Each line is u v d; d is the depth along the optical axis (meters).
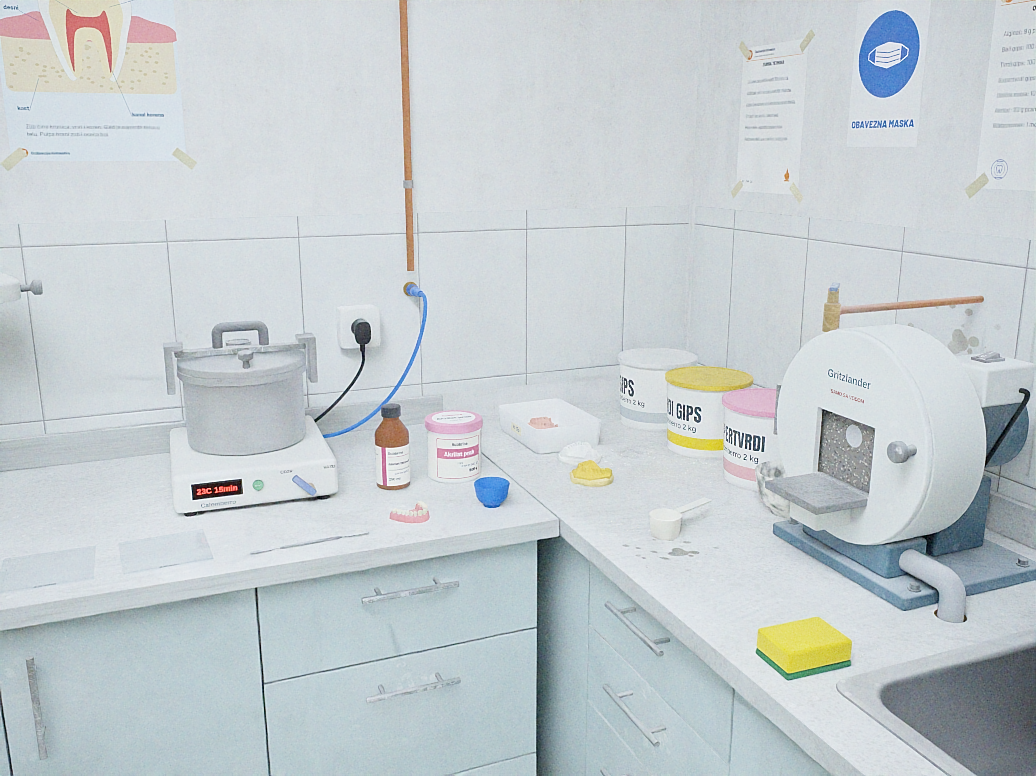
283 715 1.463
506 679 1.608
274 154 1.845
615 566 1.373
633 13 2.067
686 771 1.295
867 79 1.674
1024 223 1.409
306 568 1.392
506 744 1.639
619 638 1.450
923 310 1.600
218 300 1.862
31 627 1.289
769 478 1.520
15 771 1.325
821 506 1.249
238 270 1.864
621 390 2.057
